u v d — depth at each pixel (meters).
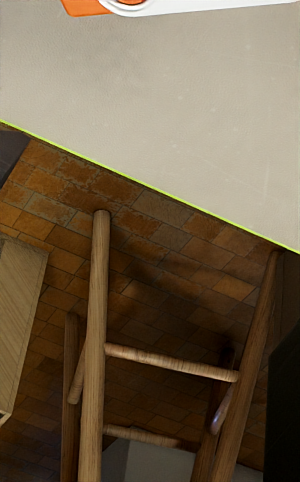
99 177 1.717
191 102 0.295
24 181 1.746
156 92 0.294
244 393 1.643
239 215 0.328
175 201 1.739
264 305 1.737
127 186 1.726
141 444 2.272
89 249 1.858
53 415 2.303
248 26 0.273
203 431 1.880
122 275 1.903
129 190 1.732
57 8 0.276
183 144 0.308
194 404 2.201
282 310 1.686
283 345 0.124
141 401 2.216
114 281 1.918
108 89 0.295
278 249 1.799
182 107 0.297
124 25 0.277
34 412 2.303
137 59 0.286
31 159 1.704
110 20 0.277
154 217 1.775
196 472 1.804
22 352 1.730
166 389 2.170
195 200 0.325
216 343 2.027
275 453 0.115
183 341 2.034
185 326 1.997
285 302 1.688
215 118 0.298
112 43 0.282
